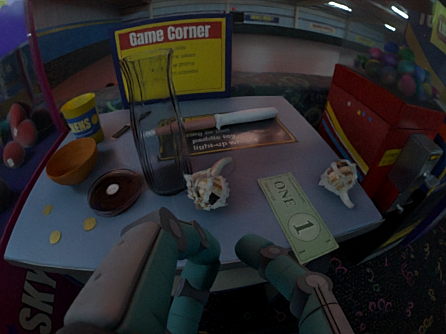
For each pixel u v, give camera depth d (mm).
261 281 581
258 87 716
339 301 878
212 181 250
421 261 960
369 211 280
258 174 341
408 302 766
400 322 684
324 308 58
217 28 435
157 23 392
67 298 396
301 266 91
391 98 317
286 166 359
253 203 295
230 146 398
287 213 282
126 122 479
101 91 711
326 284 73
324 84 781
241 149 391
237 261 230
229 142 408
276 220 273
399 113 305
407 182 373
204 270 103
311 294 68
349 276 986
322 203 295
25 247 194
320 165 364
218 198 255
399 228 704
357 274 989
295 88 740
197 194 253
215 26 430
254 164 360
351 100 448
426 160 310
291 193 309
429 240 1076
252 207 290
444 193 641
